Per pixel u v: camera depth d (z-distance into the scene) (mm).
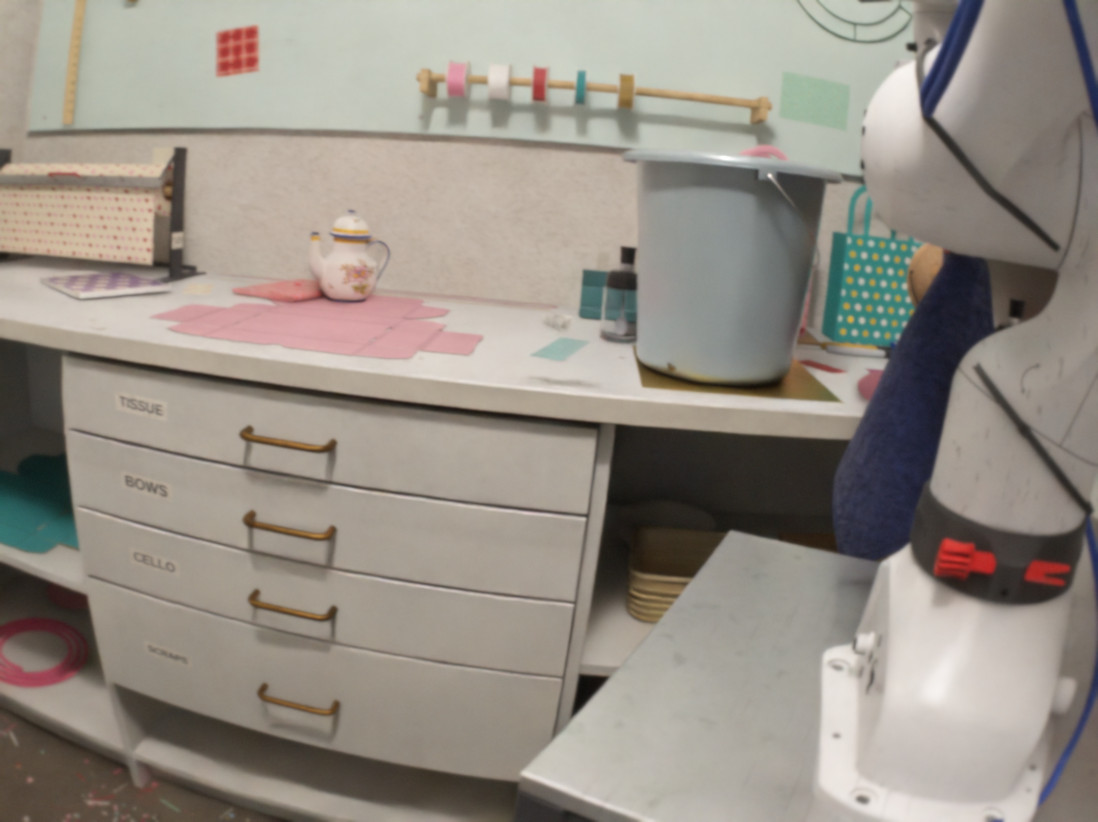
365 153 1443
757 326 848
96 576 968
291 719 952
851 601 506
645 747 353
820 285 1356
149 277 1382
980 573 311
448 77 1298
